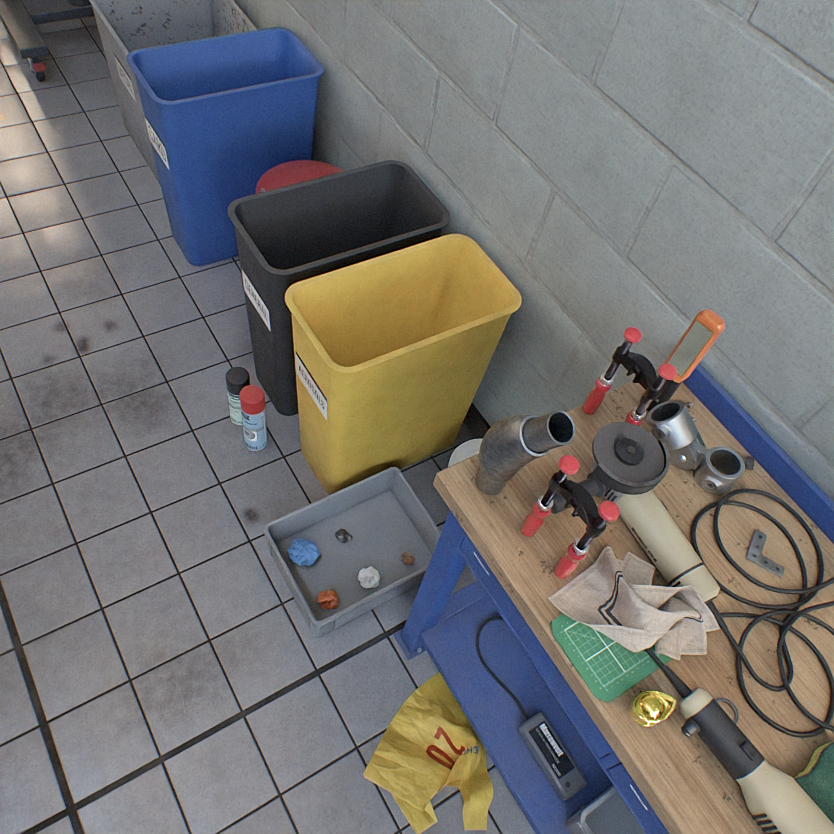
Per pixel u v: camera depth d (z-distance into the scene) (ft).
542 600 3.489
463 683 5.359
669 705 3.198
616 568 3.488
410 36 5.665
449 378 5.866
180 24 8.631
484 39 4.942
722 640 3.503
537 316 5.614
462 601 5.716
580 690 3.318
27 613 5.715
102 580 5.942
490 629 5.619
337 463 6.088
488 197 5.579
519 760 5.112
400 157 6.488
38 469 6.415
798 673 3.462
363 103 6.696
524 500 3.790
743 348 4.058
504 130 5.118
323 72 7.143
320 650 5.869
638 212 4.346
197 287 7.868
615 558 3.555
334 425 5.575
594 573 3.604
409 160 6.375
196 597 5.970
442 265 5.992
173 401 7.007
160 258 8.033
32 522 6.136
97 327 7.379
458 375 5.912
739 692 3.369
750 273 3.839
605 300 4.881
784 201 3.524
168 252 8.101
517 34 4.664
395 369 5.256
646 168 4.170
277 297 5.589
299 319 5.094
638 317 4.674
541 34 4.479
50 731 5.278
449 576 4.620
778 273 3.698
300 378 5.795
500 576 3.605
